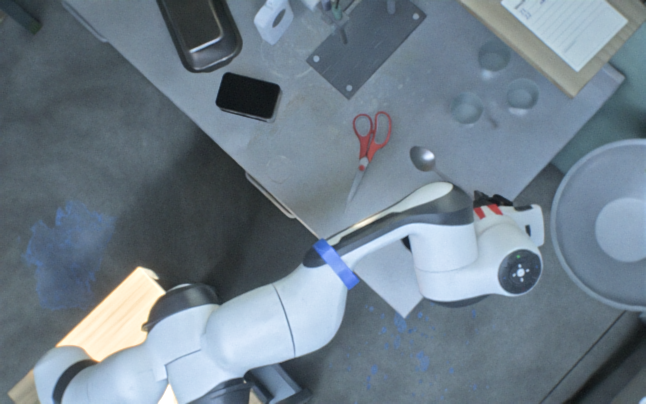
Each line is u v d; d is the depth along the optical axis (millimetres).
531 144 1917
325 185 1953
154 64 2027
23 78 2976
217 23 1949
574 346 2688
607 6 1521
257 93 1957
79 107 2943
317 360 2763
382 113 1946
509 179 1913
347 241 1395
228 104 1961
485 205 1576
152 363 1452
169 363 1444
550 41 1524
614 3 1522
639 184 1817
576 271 1766
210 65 2011
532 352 2699
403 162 1941
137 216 2878
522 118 1925
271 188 1965
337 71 1968
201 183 2869
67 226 2899
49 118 2949
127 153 2907
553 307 2708
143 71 2028
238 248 2831
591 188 1812
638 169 1801
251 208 2842
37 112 2956
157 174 2888
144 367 1444
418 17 1962
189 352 1428
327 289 1385
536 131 1919
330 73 1969
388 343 2747
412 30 1963
